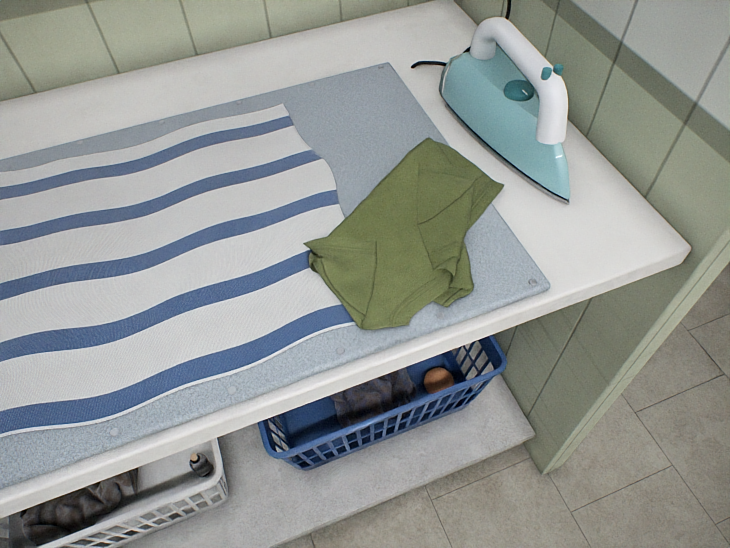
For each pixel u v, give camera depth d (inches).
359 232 27.02
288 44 38.40
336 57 37.31
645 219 28.06
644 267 26.49
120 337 24.12
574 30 30.13
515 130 29.16
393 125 32.21
